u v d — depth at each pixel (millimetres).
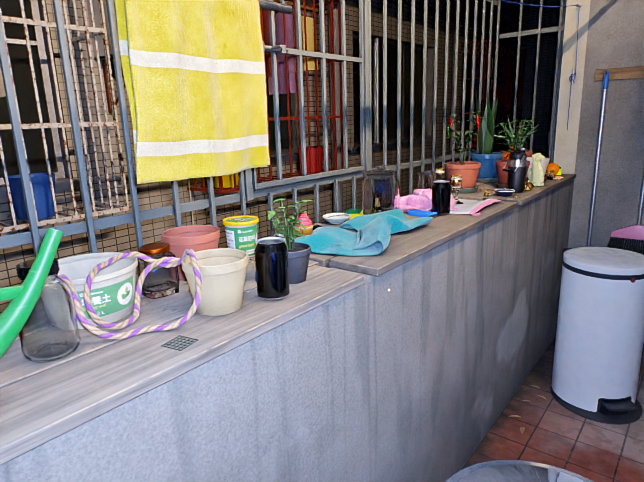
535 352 2542
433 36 6659
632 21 2433
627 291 1965
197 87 878
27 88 2962
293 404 972
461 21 7287
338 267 1205
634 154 2544
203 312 890
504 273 1952
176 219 1248
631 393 2099
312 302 949
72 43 3012
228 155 953
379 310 1196
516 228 2002
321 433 1063
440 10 6723
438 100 7020
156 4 799
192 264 841
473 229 1623
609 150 2612
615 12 2470
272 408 922
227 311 891
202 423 788
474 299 1716
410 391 1395
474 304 1723
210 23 897
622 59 2492
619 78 2504
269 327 860
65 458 615
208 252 957
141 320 876
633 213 2601
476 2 2518
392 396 1310
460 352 1673
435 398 1549
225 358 810
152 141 825
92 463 645
